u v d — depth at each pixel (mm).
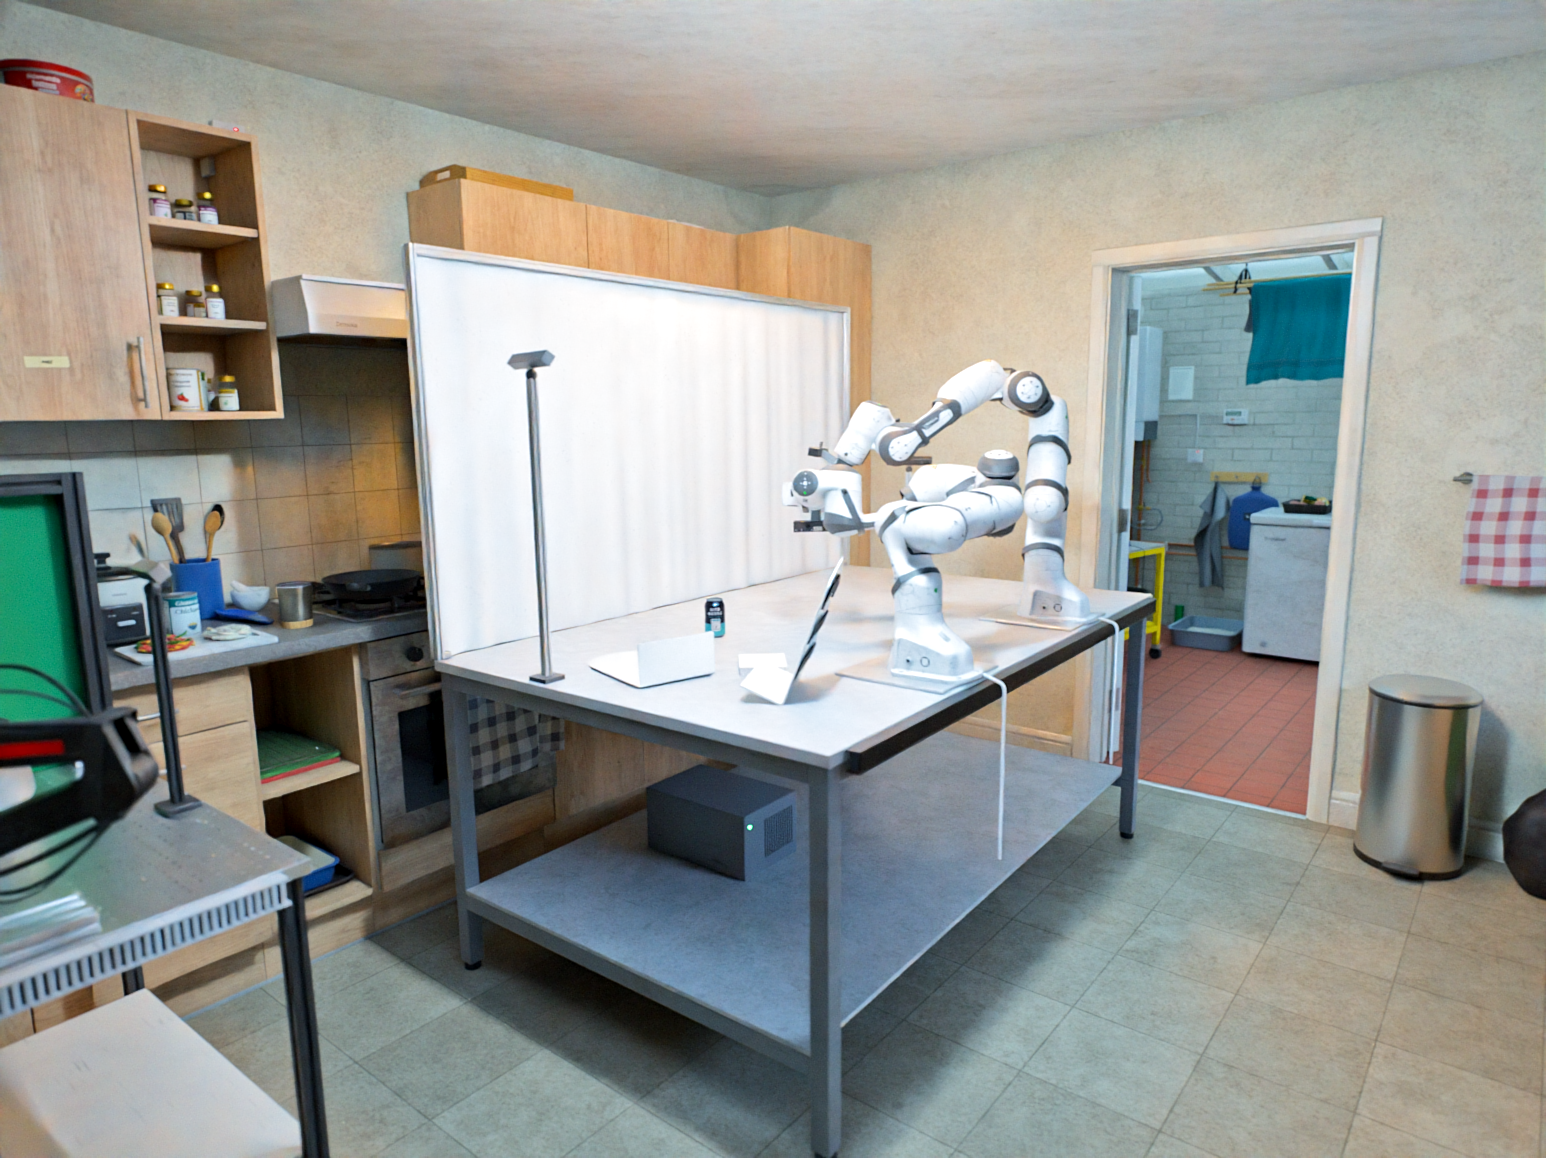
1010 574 4065
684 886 2534
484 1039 2292
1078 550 3867
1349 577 3276
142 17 2452
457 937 2745
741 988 2079
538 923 2358
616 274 2791
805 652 2057
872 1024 2329
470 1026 2341
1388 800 3035
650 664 2163
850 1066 2180
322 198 2958
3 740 1194
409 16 2467
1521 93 2840
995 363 2720
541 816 3106
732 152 3775
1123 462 3948
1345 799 3375
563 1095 2098
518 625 2663
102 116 2248
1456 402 3037
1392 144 3048
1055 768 3341
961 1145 1940
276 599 2915
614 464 2884
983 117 3371
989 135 3590
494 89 3020
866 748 1770
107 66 2502
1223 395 6214
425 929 2791
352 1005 2432
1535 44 2758
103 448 2570
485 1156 1927
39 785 1888
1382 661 3260
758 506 3459
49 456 2480
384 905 2774
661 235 3642
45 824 1221
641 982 2149
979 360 4019
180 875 1504
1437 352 3050
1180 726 4500
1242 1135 1957
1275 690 5058
